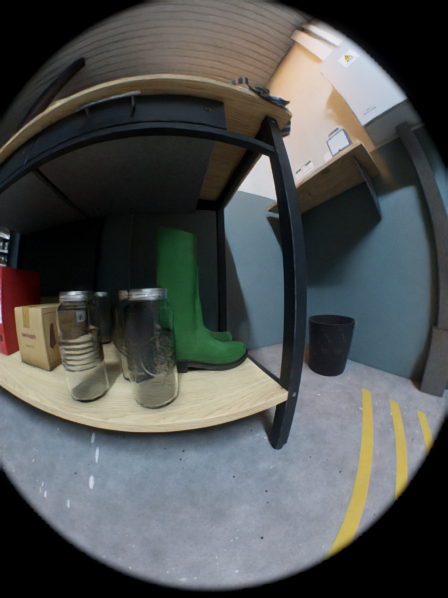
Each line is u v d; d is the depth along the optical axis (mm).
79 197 397
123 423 197
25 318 231
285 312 312
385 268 429
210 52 570
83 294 239
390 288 403
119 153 283
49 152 142
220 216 805
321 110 521
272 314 1125
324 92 398
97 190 402
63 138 149
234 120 314
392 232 356
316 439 276
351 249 646
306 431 320
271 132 278
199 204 783
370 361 493
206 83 195
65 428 247
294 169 1013
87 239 731
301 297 285
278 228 1144
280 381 315
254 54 538
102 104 169
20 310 225
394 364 331
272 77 790
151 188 476
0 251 1177
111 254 838
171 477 226
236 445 333
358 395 359
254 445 324
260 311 1097
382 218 402
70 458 161
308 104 599
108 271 835
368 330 535
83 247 724
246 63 685
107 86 131
